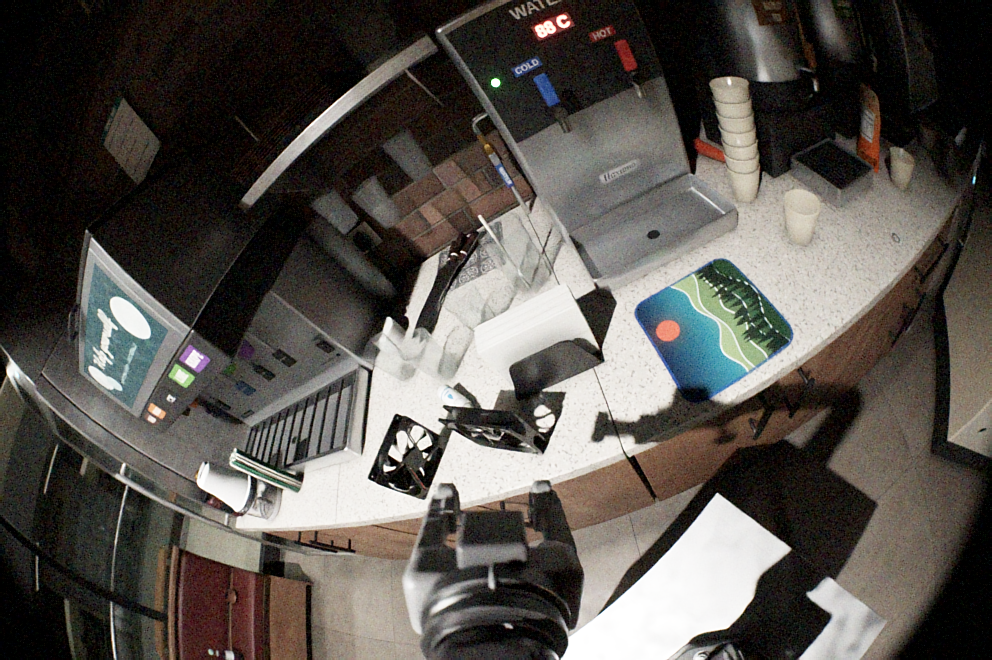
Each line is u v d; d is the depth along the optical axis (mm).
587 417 474
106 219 293
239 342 510
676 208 601
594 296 603
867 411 625
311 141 520
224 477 625
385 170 848
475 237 908
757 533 344
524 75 452
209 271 494
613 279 563
